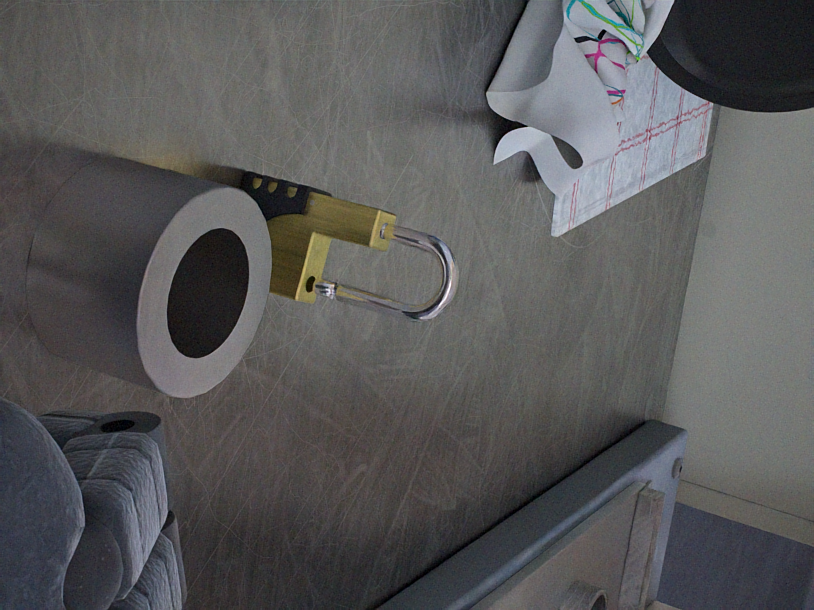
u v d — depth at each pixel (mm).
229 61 519
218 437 572
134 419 268
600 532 908
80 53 450
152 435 261
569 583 879
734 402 1099
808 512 1085
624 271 950
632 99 878
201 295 489
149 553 246
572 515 884
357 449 679
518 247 787
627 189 909
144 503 244
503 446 839
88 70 455
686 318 1107
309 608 676
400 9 615
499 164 740
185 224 442
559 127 685
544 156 761
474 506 822
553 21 696
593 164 751
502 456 841
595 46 720
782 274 1064
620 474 960
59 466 218
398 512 735
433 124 667
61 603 216
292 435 623
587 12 714
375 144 625
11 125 432
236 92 527
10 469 210
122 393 511
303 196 529
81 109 457
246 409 585
